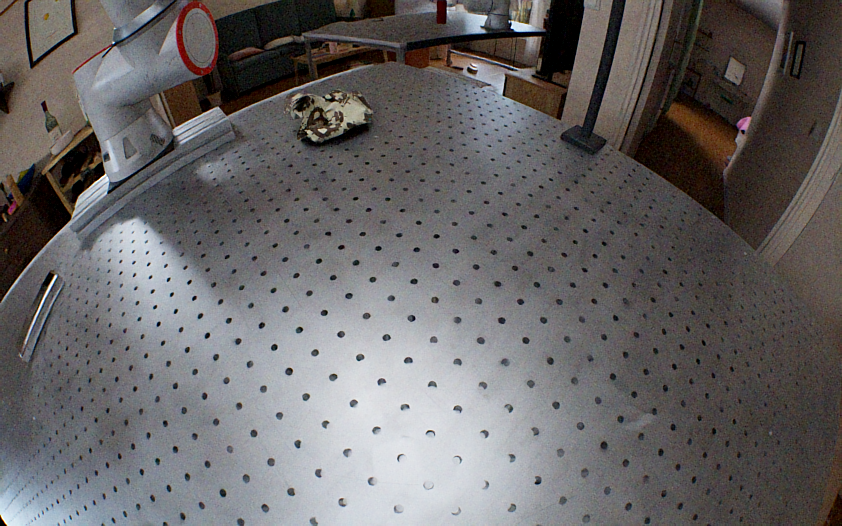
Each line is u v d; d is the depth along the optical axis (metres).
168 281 0.261
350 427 0.184
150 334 0.215
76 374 0.167
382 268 0.272
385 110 0.489
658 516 0.120
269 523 0.132
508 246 0.289
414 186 0.348
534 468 0.163
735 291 0.245
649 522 0.120
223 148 0.433
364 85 0.582
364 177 0.360
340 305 0.247
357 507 0.148
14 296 0.204
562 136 0.432
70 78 0.593
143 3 0.159
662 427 0.168
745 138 1.659
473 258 0.280
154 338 0.213
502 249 0.287
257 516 0.134
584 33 1.063
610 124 1.256
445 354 0.221
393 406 0.195
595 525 0.129
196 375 0.197
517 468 0.164
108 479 0.112
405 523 0.142
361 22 2.157
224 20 2.623
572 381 0.210
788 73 0.719
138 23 0.172
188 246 0.289
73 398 0.148
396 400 0.198
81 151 0.799
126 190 0.344
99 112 0.241
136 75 0.233
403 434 0.182
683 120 2.976
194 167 0.402
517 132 0.442
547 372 0.209
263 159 0.398
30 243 0.555
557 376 0.206
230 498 0.139
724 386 0.177
